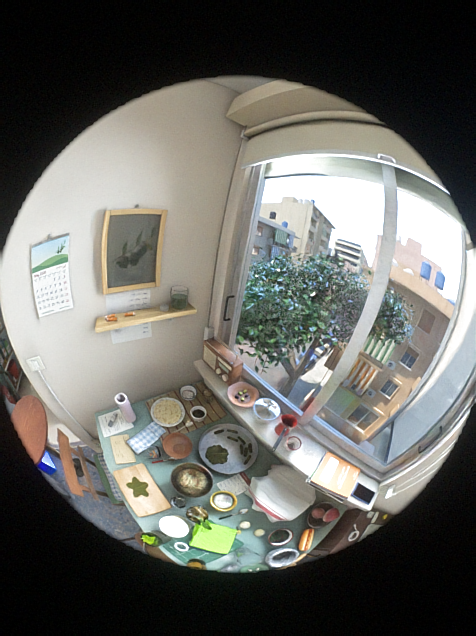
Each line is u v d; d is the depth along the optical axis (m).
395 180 0.125
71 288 0.350
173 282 0.673
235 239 0.662
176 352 0.859
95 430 0.597
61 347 0.371
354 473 0.302
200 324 0.889
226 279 0.740
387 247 0.248
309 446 0.483
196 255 0.684
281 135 0.275
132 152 0.224
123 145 0.170
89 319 0.456
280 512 0.263
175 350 0.849
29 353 0.207
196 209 0.563
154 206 0.444
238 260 0.689
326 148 0.206
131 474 0.347
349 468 0.333
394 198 0.165
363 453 0.350
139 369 0.731
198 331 0.901
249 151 0.410
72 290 0.357
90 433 0.565
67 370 0.412
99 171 0.191
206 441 0.651
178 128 0.240
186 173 0.431
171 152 0.324
